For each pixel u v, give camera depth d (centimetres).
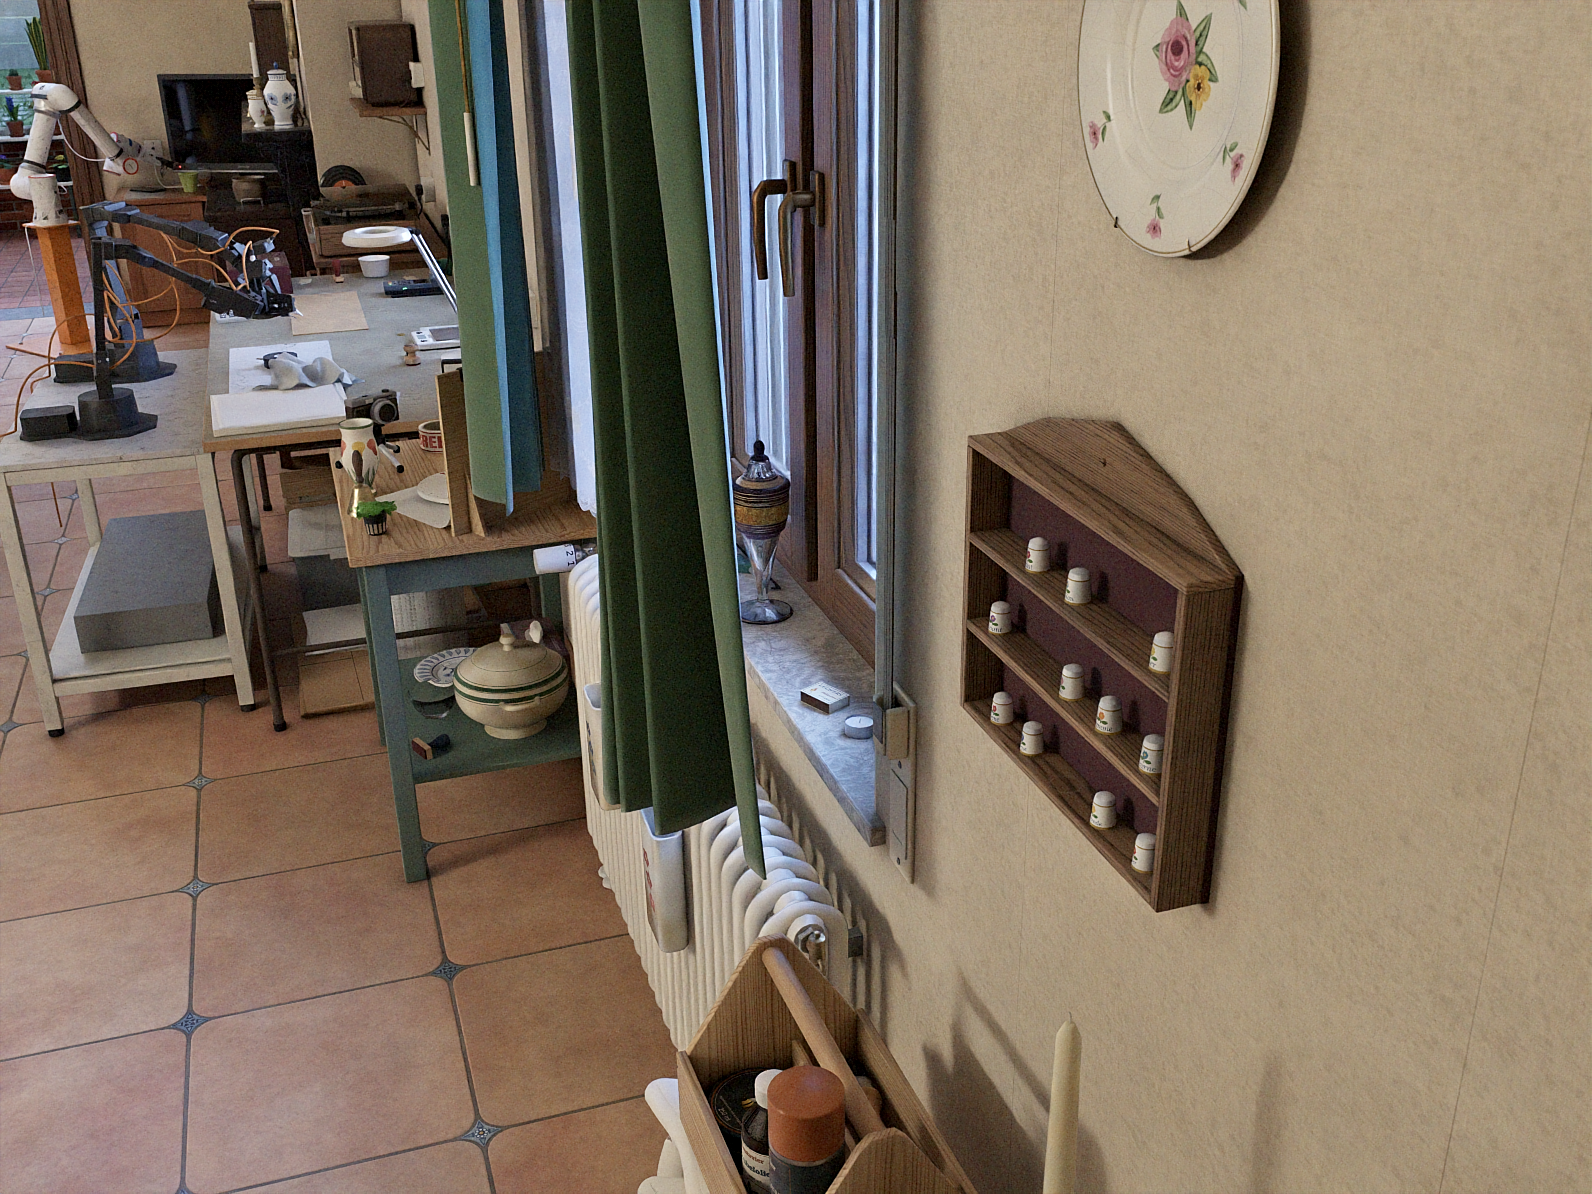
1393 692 87.2
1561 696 75.2
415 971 287.1
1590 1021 76.3
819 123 196.5
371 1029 272.0
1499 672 79.0
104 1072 262.5
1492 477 77.5
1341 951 95.3
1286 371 92.5
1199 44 95.3
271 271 474.0
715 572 148.0
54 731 372.7
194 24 764.6
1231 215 92.4
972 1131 162.3
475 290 254.3
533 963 288.8
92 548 451.2
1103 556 116.2
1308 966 99.0
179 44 765.7
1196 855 107.7
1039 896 137.5
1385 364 84.0
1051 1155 105.1
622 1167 240.8
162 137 778.7
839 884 196.0
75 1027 273.5
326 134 596.3
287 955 292.1
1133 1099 125.4
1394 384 83.5
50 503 529.3
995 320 129.8
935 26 133.0
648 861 211.6
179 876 317.2
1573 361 71.6
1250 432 96.9
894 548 154.7
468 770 312.8
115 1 750.2
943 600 149.4
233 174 795.4
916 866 167.4
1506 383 75.8
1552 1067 79.3
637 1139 246.3
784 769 213.6
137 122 772.6
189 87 755.1
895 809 168.9
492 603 445.0
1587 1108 77.3
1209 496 102.4
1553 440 73.4
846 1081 134.3
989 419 133.6
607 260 148.1
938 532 148.2
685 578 158.2
